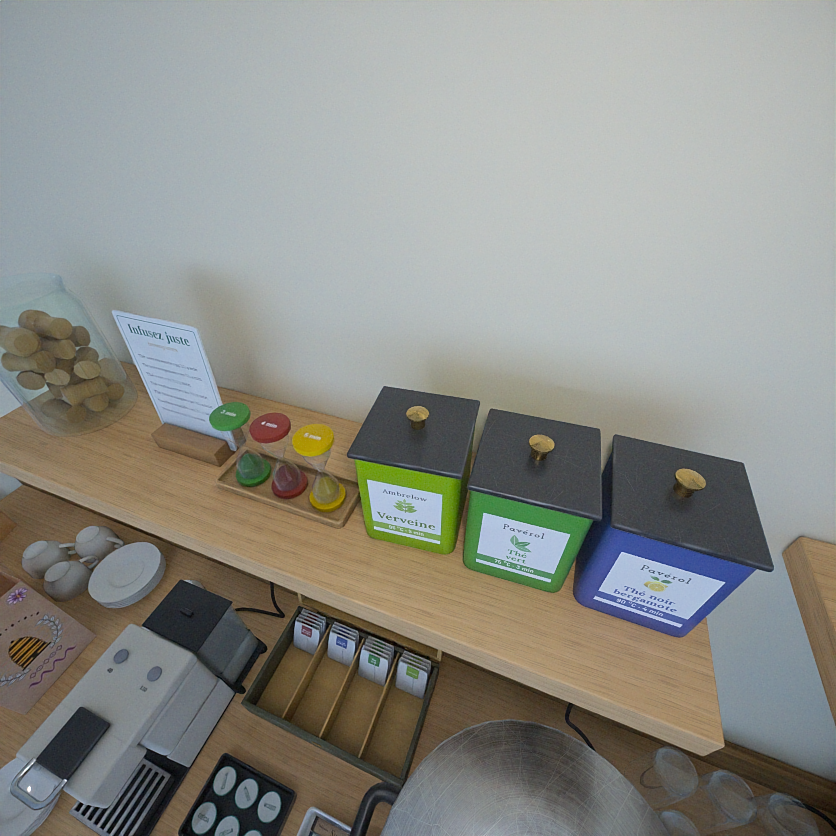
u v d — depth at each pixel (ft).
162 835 2.154
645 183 0.844
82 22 1.050
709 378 1.046
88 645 2.862
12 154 1.421
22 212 1.591
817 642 1.075
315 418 1.663
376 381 1.477
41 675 2.599
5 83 1.249
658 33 0.708
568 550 0.955
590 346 1.106
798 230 0.804
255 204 1.201
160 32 0.998
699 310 0.956
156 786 2.260
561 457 0.972
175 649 2.151
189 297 1.554
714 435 1.139
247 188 1.178
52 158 1.368
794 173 0.756
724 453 1.162
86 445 1.561
